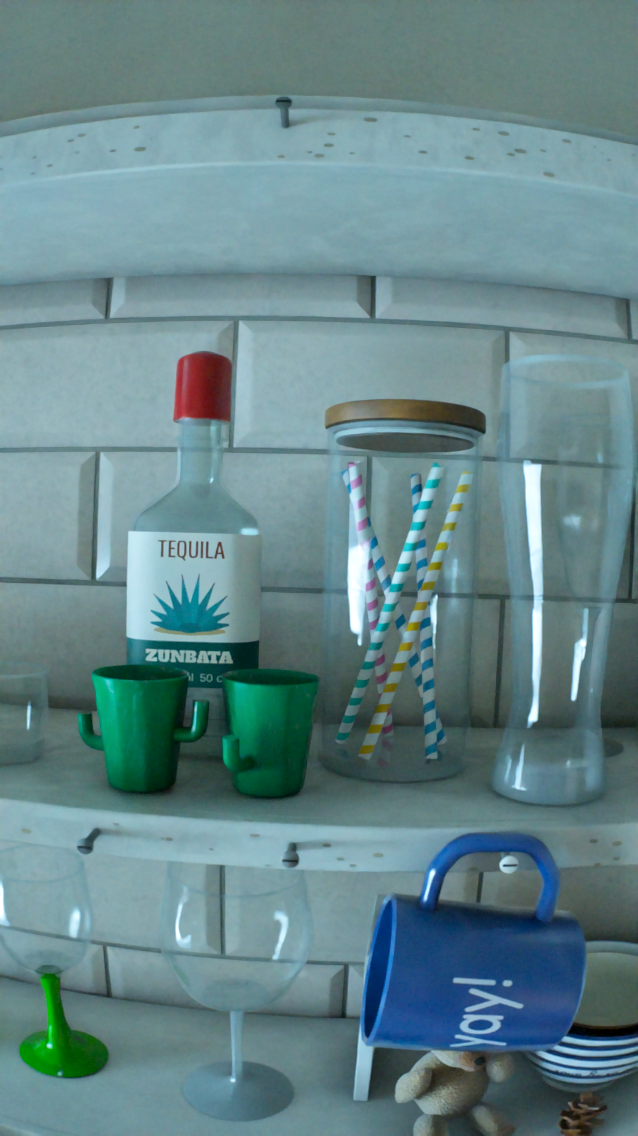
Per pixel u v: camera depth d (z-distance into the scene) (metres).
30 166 0.345
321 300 0.558
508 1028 0.305
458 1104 0.412
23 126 0.356
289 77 0.556
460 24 0.547
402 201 0.413
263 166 0.345
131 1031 0.537
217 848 0.357
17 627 0.576
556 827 0.352
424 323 0.560
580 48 0.544
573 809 0.377
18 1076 0.442
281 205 0.426
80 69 0.561
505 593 0.566
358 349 0.559
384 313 0.558
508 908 0.348
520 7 0.543
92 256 0.508
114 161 0.344
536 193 0.382
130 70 0.560
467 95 0.552
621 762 0.463
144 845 0.358
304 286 0.558
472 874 0.575
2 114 0.565
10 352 0.567
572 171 0.336
